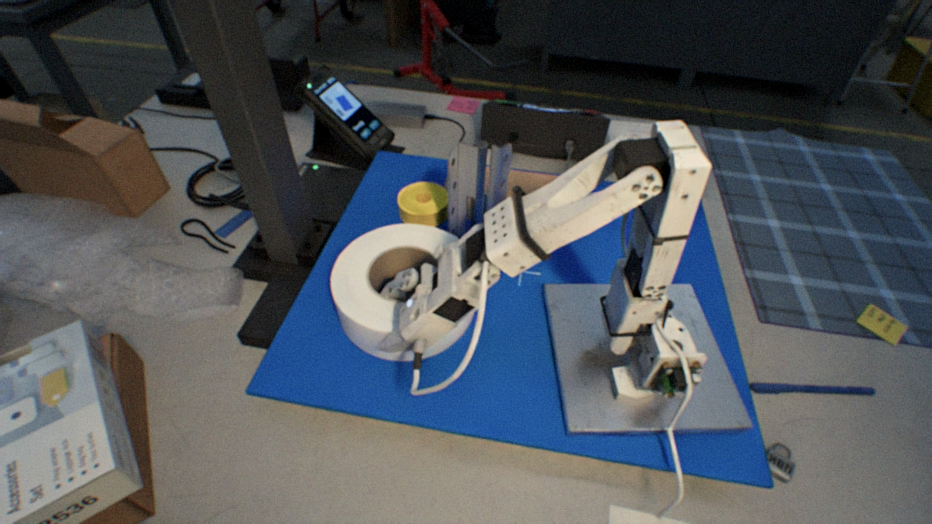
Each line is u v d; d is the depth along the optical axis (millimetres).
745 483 422
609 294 460
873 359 585
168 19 1666
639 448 438
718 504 460
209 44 402
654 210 377
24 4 1189
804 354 587
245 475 461
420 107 918
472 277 368
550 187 361
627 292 408
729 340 527
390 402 460
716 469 427
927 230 764
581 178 351
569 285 558
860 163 896
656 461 431
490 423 450
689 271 599
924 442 511
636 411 450
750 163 877
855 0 2468
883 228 763
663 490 468
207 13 382
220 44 401
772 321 620
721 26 2676
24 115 553
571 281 579
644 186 308
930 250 730
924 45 2999
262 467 467
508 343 513
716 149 906
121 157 659
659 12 2680
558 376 480
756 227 750
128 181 679
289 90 941
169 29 1680
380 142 805
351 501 449
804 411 533
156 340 562
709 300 567
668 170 320
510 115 810
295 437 489
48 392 396
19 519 329
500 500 456
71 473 352
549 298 543
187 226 700
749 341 597
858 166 888
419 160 742
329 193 695
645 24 2739
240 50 422
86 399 394
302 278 591
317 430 496
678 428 441
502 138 845
